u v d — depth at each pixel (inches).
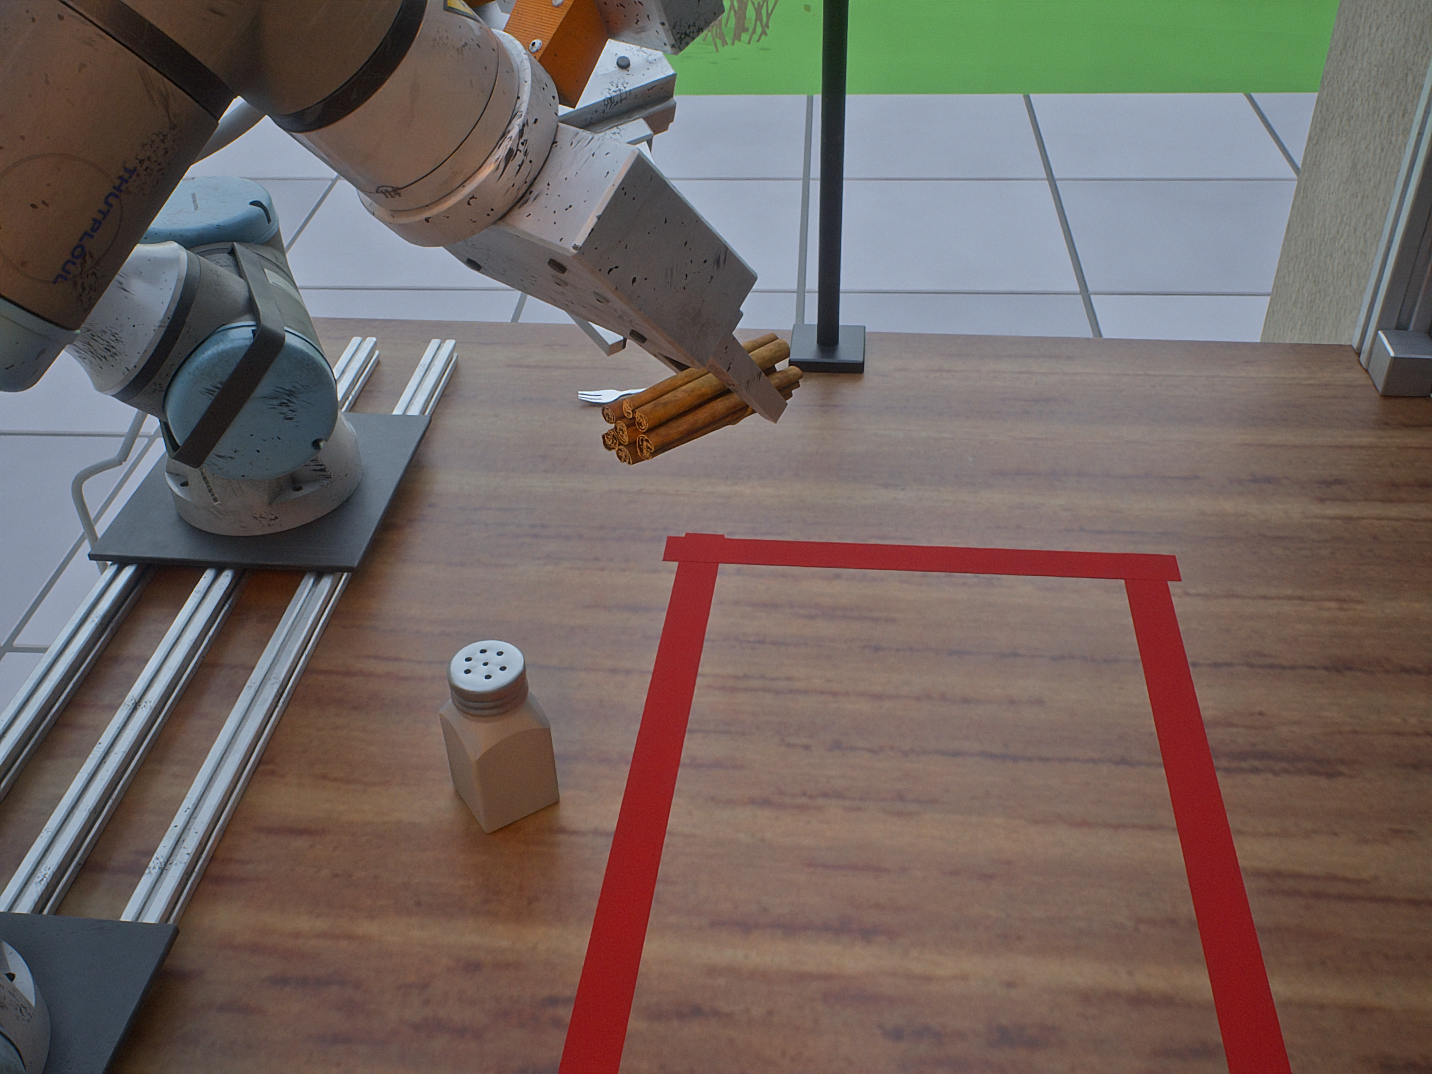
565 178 16.42
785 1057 25.09
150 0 13.10
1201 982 26.05
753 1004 25.97
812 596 35.31
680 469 40.00
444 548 37.38
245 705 31.63
